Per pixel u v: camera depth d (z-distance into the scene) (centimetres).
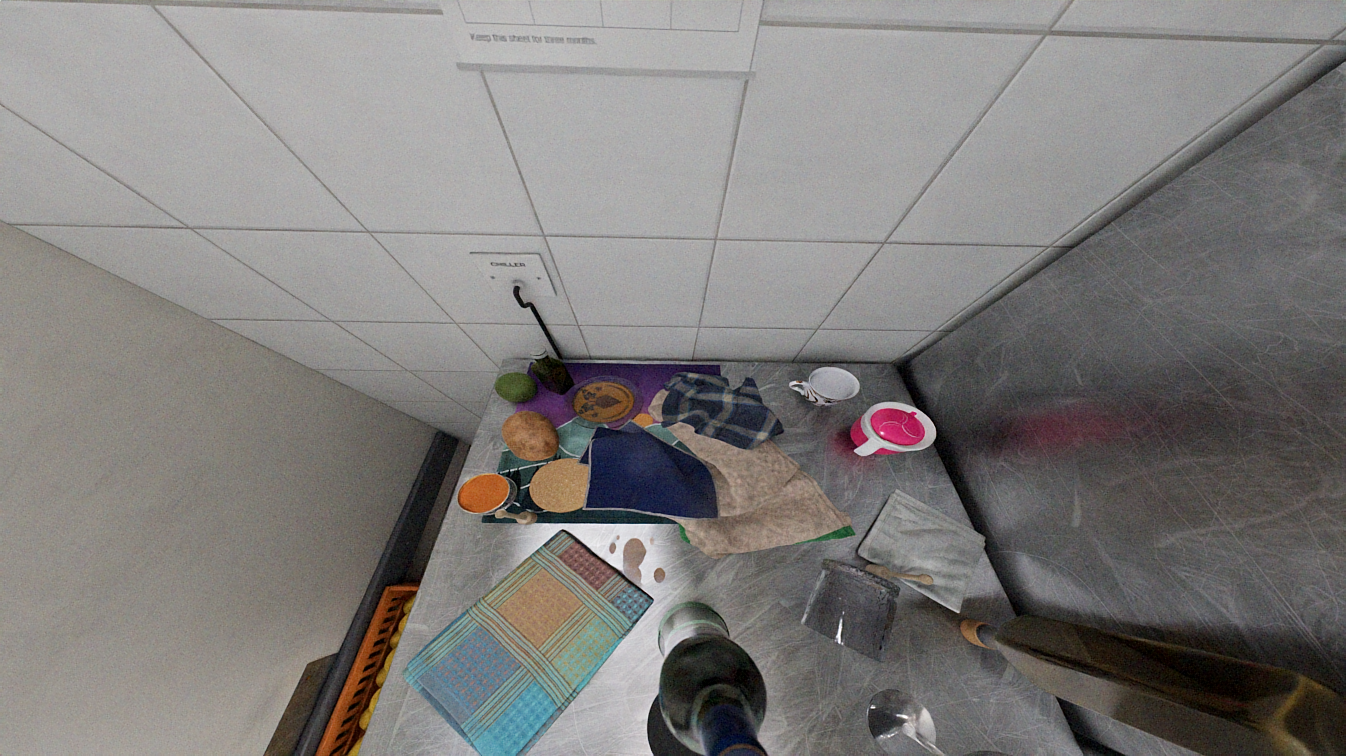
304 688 74.7
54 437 43.3
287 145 31.7
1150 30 24.2
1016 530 45.5
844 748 36.5
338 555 82.3
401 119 29.6
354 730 83.3
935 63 26.0
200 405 57.0
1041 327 43.0
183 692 55.7
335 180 34.8
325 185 35.3
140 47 25.3
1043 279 42.9
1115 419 35.8
